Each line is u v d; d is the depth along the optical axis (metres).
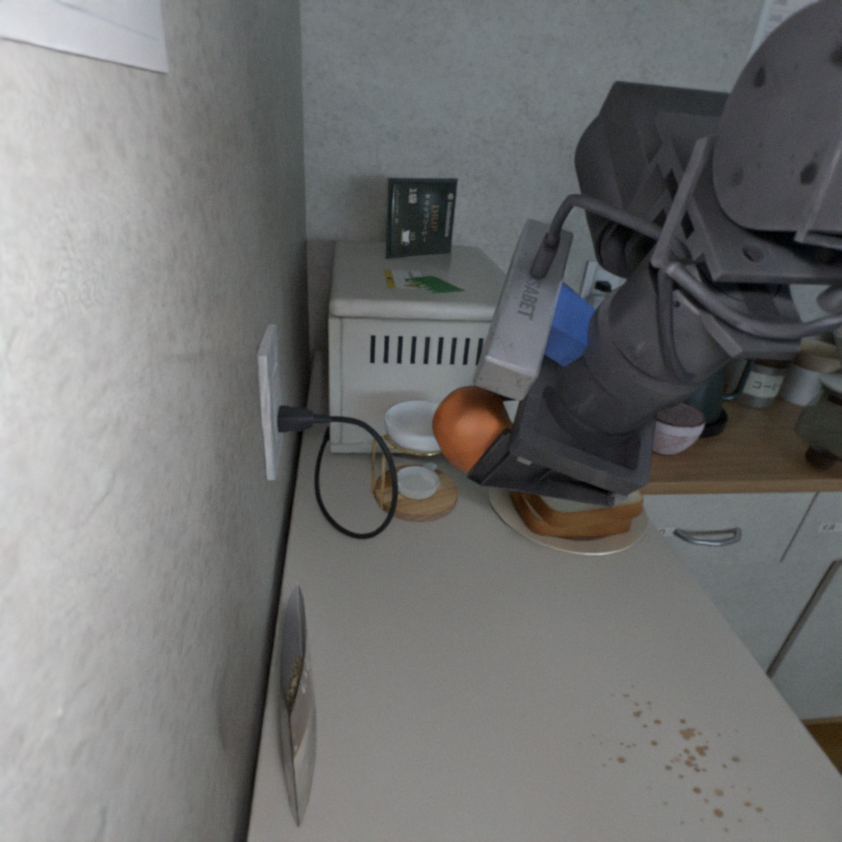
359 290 0.637
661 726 0.417
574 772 0.382
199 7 0.252
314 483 0.636
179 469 0.227
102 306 0.154
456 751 0.389
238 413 0.351
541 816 0.356
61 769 0.132
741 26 0.851
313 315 1.001
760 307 0.196
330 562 0.544
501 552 0.575
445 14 0.799
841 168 0.139
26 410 0.118
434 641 0.471
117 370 0.165
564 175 0.931
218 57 0.290
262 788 0.359
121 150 0.166
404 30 0.803
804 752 0.406
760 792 0.378
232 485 0.334
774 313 0.197
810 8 0.147
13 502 0.113
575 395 0.277
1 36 0.105
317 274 0.965
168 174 0.210
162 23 0.196
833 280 0.180
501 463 0.332
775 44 0.159
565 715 0.419
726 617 1.062
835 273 0.180
